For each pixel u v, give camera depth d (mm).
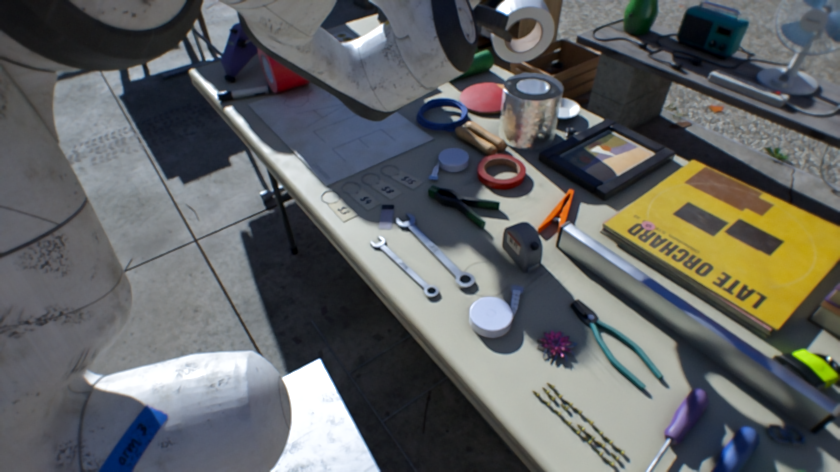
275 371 391
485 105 1281
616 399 701
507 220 979
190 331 1711
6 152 235
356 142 1192
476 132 1177
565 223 890
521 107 1080
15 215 240
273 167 1151
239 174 2363
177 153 2513
